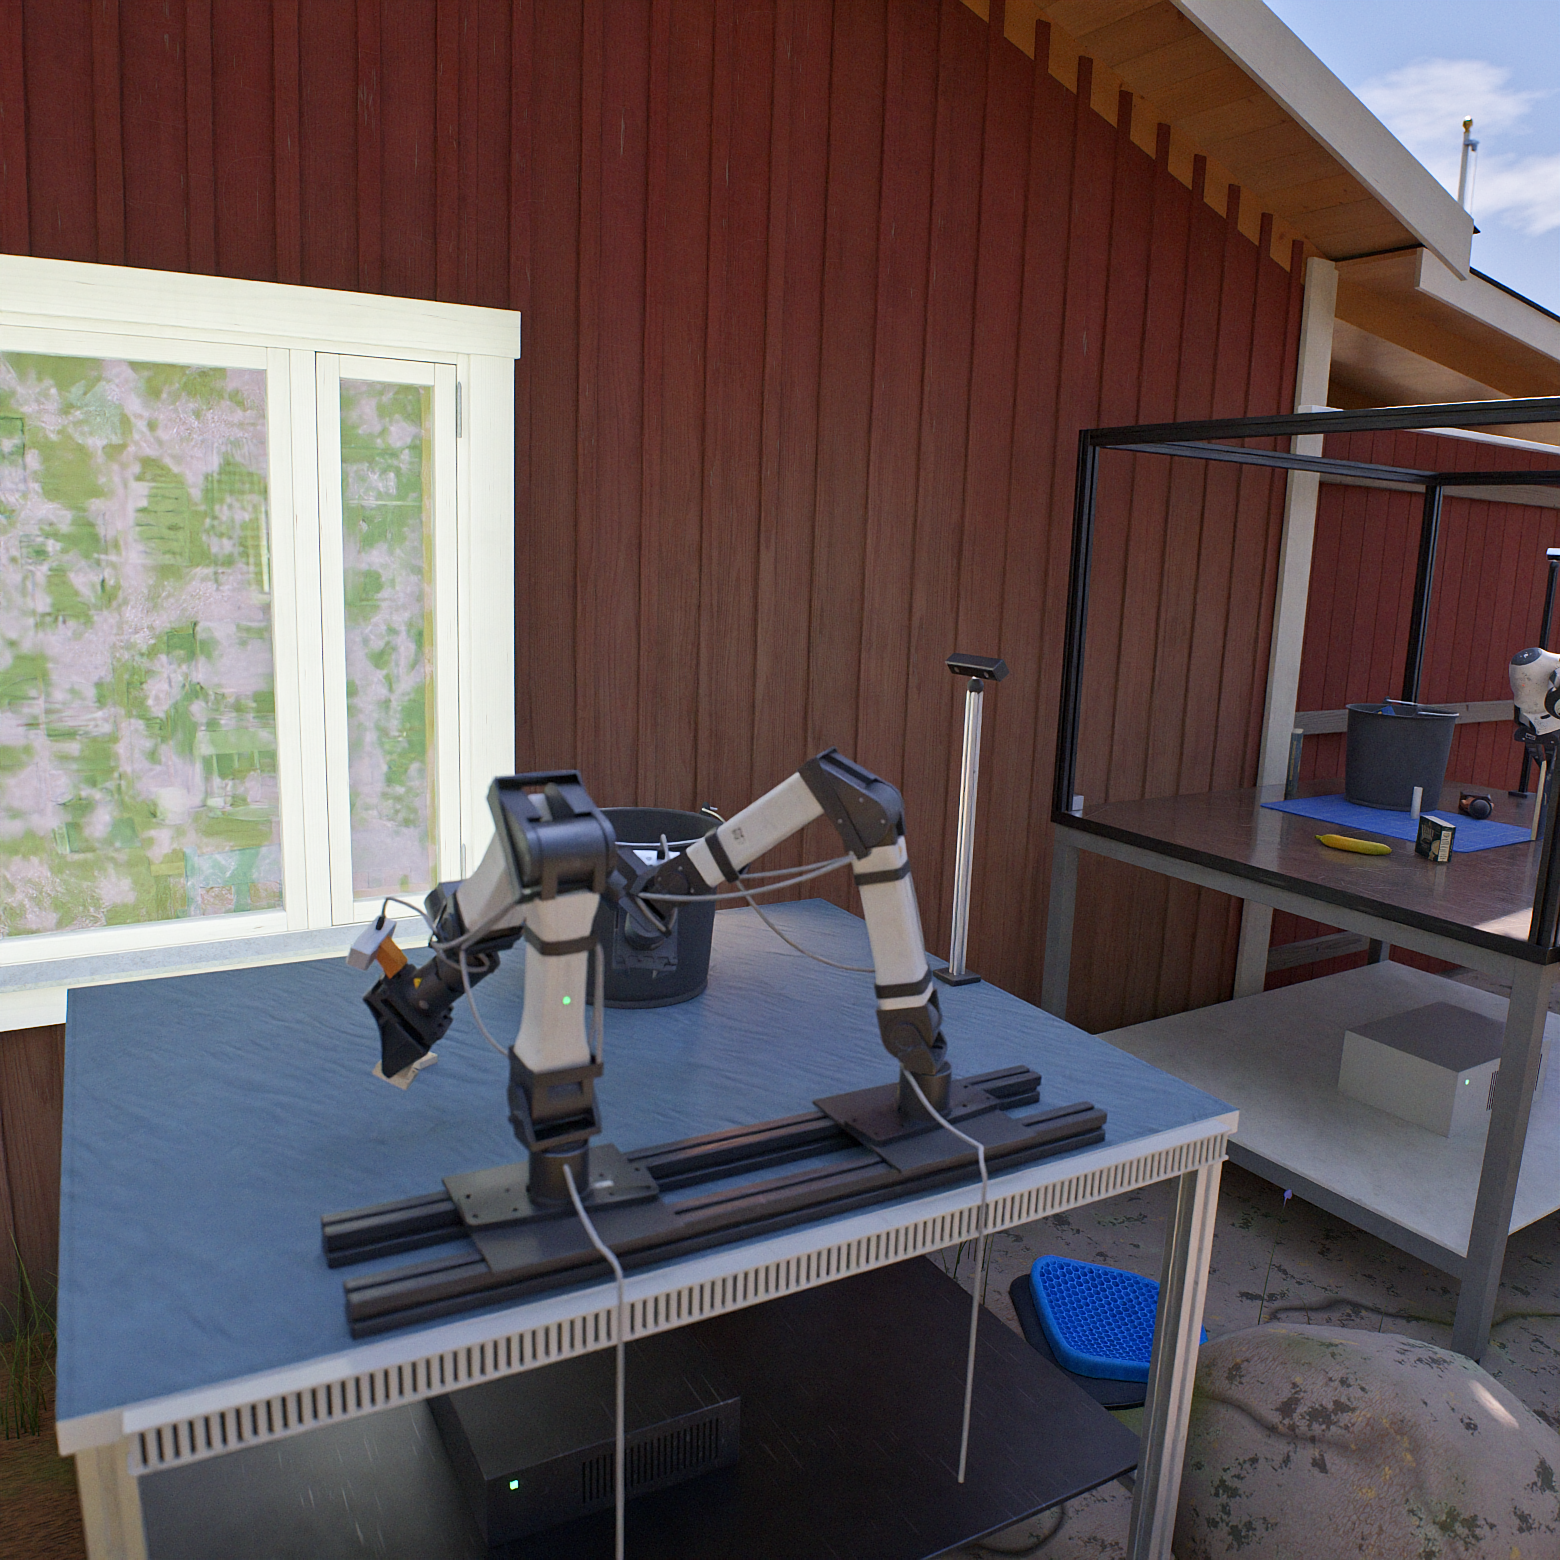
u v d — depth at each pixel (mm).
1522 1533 1725
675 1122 1568
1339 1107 2999
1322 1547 1737
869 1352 2027
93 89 2023
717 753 2879
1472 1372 1924
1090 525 3105
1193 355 3433
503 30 2345
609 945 1916
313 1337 1112
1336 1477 1774
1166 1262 1713
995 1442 1822
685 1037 1841
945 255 2954
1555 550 3555
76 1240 1243
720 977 2102
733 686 2869
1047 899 3513
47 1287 2325
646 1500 1685
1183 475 3494
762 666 2885
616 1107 1603
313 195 2230
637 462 2650
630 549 2677
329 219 2252
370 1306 1111
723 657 2842
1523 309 3681
